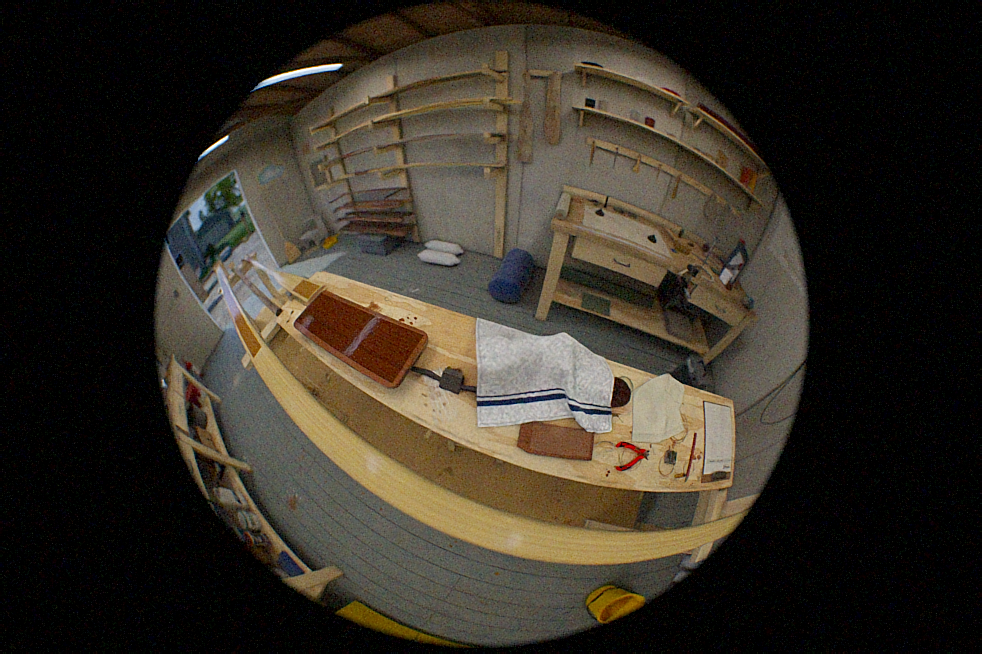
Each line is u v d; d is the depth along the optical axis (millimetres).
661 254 955
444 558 690
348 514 802
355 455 278
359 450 284
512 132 1261
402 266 2277
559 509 875
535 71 750
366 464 270
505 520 223
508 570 631
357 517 802
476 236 2224
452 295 1956
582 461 438
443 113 1256
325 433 295
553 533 202
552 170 1403
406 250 2491
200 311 1191
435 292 1987
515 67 769
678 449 397
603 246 1056
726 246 970
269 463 878
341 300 729
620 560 139
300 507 734
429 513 229
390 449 1126
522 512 886
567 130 1090
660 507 716
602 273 1673
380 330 634
